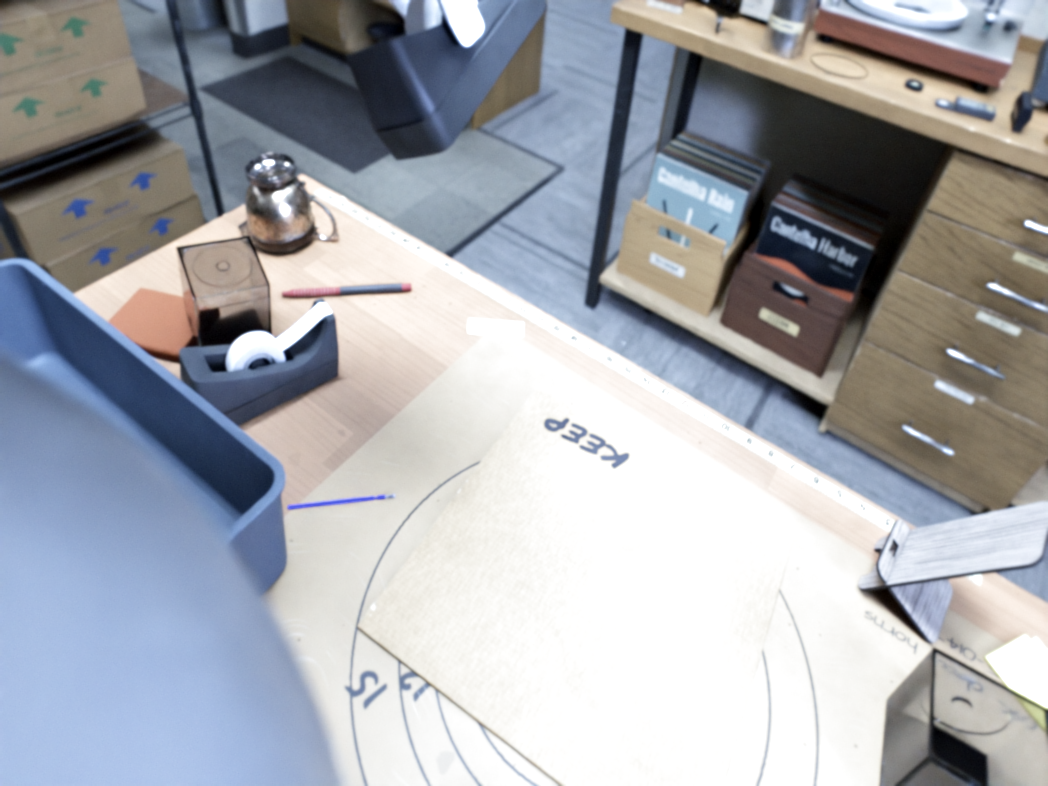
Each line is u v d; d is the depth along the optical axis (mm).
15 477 90
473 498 616
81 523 92
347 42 3320
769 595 576
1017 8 1728
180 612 96
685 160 2058
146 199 1903
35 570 83
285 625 523
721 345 2021
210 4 3586
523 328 792
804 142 2196
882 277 2250
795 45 1505
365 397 695
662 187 2101
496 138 3037
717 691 515
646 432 698
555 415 696
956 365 1601
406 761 466
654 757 479
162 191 1934
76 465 102
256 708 101
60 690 78
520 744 476
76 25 1595
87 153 1689
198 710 90
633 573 579
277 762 100
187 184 1993
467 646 522
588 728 488
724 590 575
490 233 2511
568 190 2781
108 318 739
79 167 1813
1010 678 547
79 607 84
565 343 781
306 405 680
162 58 3306
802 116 2161
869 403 1785
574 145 3065
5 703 73
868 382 1759
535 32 3192
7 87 1523
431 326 779
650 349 2147
